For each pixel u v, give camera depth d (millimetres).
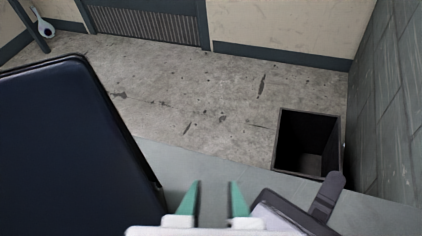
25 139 233
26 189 270
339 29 1471
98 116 242
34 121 225
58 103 222
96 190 305
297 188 449
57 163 262
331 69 1674
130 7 1849
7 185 259
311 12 1452
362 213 415
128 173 305
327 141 1210
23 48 2112
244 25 1648
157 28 1910
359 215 414
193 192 147
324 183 449
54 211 305
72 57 206
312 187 448
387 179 729
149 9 1809
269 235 104
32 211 294
